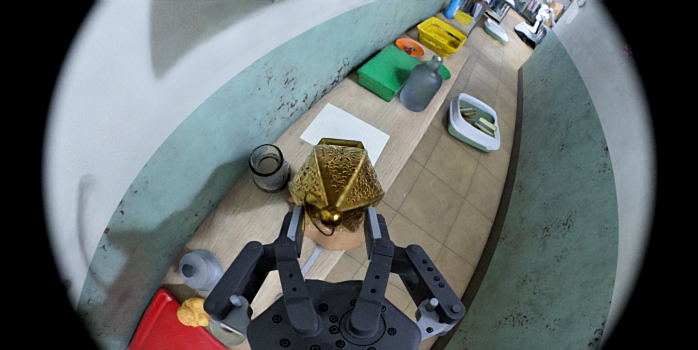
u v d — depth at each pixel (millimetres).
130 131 145
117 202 159
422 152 1591
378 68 565
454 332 1004
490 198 1554
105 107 99
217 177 366
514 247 1063
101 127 103
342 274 1192
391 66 578
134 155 165
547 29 3123
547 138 1254
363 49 562
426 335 85
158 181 225
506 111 2047
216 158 332
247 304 95
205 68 201
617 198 395
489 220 1478
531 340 482
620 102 435
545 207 966
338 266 1206
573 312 372
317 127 522
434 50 737
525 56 3114
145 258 248
